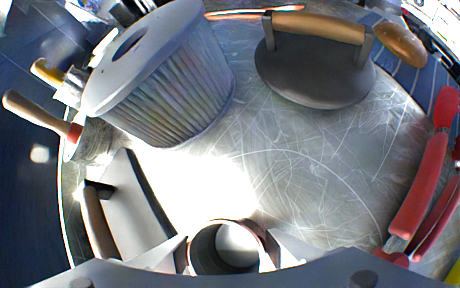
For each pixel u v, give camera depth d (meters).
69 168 0.192
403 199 0.080
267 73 0.146
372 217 0.089
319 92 0.123
